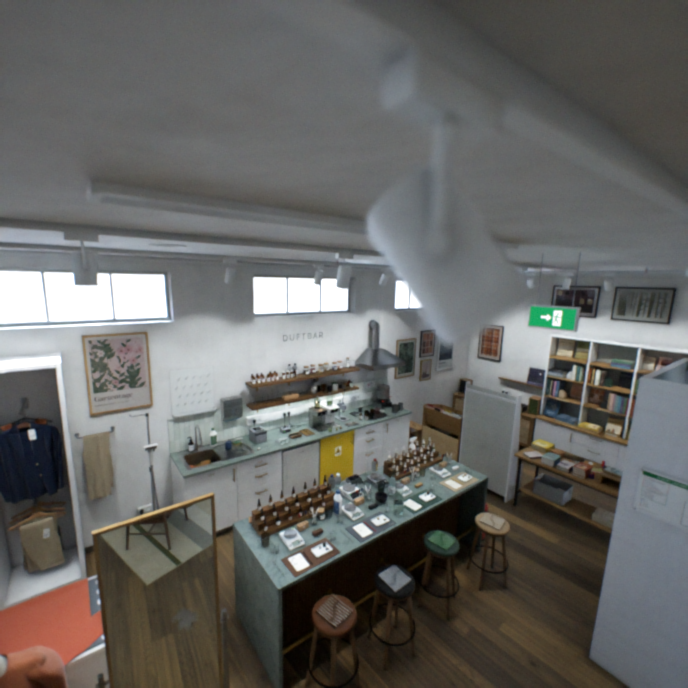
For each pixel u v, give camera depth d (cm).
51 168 71.0
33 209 117.2
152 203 90.9
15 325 348.0
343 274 233.3
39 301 357.7
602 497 533.9
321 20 23.9
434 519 409.0
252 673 285.2
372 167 65.8
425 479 396.3
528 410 658.9
